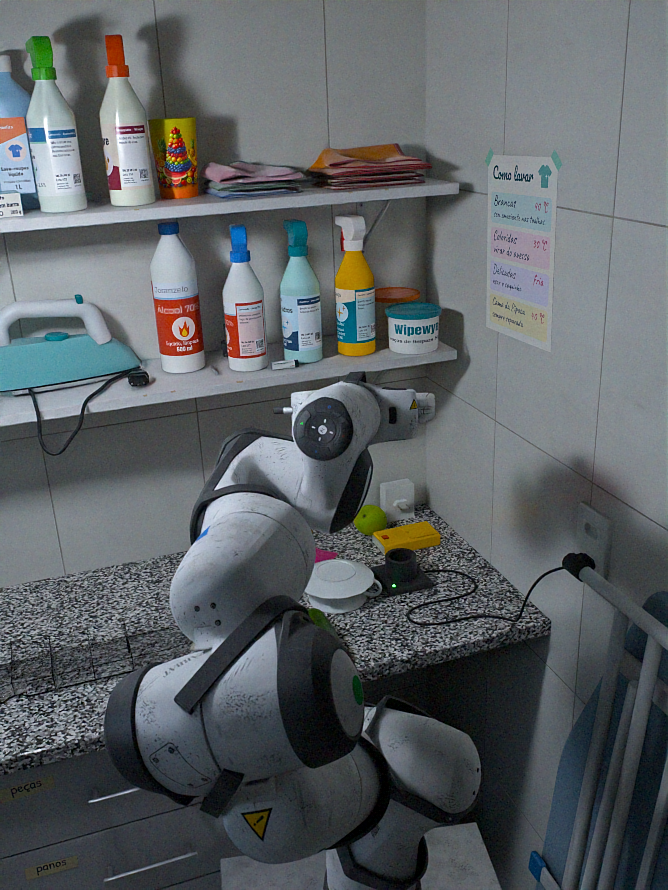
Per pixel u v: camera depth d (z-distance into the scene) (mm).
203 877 1487
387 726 955
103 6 1420
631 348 1195
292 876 1240
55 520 1699
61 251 1530
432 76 1611
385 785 853
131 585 1694
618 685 1283
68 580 1722
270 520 801
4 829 1320
